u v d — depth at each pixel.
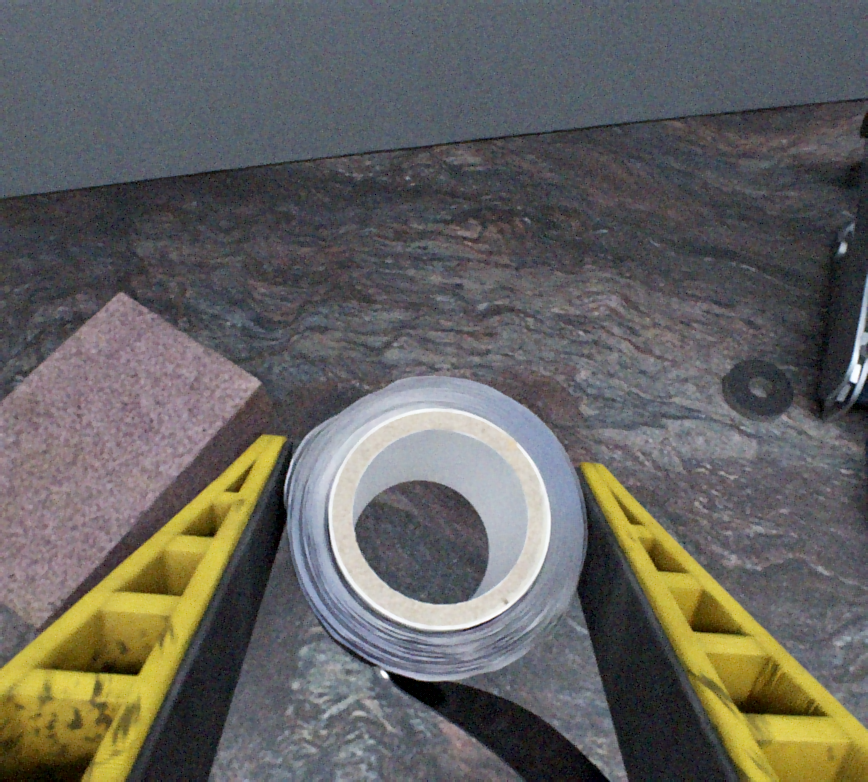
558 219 0.301
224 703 0.075
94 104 0.271
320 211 0.301
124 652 0.067
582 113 0.321
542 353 0.267
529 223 0.300
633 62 0.301
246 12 0.251
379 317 0.274
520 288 0.282
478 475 0.114
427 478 0.126
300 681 0.208
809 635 0.217
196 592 0.068
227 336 0.269
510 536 0.108
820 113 0.339
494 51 0.284
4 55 0.247
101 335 0.238
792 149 0.326
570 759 0.109
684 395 0.259
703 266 0.290
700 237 0.298
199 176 0.310
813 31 0.303
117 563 0.209
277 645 0.213
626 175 0.315
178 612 0.065
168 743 0.055
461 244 0.293
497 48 0.283
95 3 0.238
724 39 0.299
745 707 0.072
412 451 0.109
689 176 0.316
